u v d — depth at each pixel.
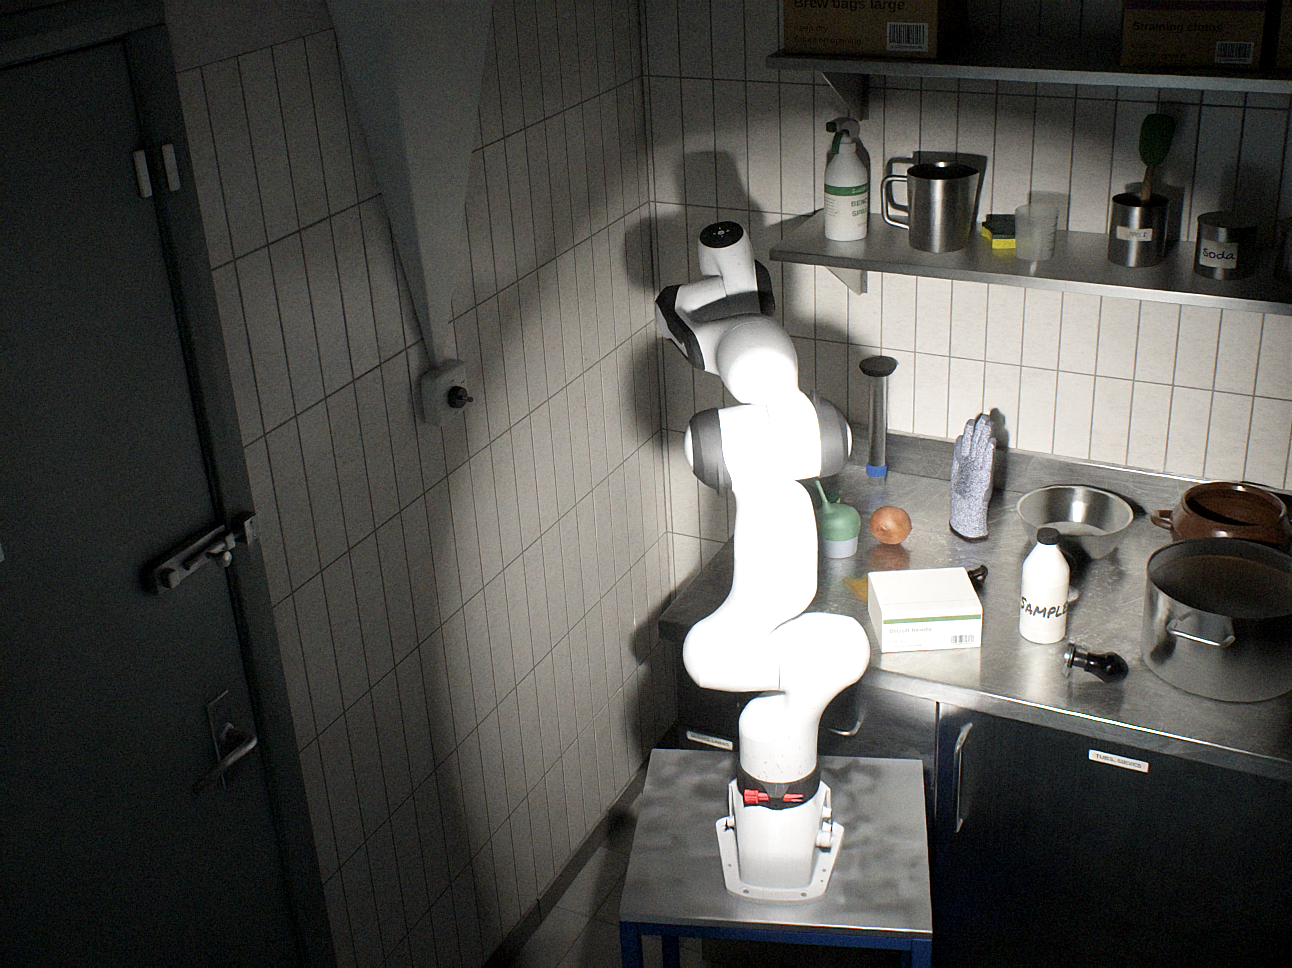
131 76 1.785
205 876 2.115
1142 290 2.405
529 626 2.865
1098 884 2.394
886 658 2.423
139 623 1.926
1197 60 2.285
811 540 1.956
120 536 1.875
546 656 2.946
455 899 2.758
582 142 2.783
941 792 2.462
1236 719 2.232
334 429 2.232
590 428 2.976
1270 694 2.264
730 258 2.309
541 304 2.732
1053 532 2.389
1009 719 2.347
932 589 2.464
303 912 2.318
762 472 1.958
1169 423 2.756
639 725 3.400
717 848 2.206
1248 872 2.262
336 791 2.369
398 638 2.466
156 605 1.949
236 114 1.951
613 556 3.155
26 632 1.761
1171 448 2.772
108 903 1.948
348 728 2.375
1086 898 2.415
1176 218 2.604
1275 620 2.208
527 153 2.615
